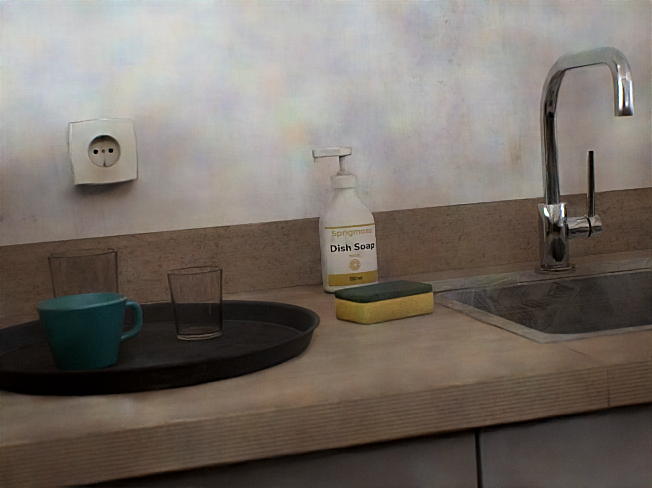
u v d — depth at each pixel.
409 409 0.898
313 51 1.495
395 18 1.521
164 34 1.441
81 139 1.382
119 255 1.433
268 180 1.494
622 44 1.614
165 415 0.866
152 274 1.447
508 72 1.572
